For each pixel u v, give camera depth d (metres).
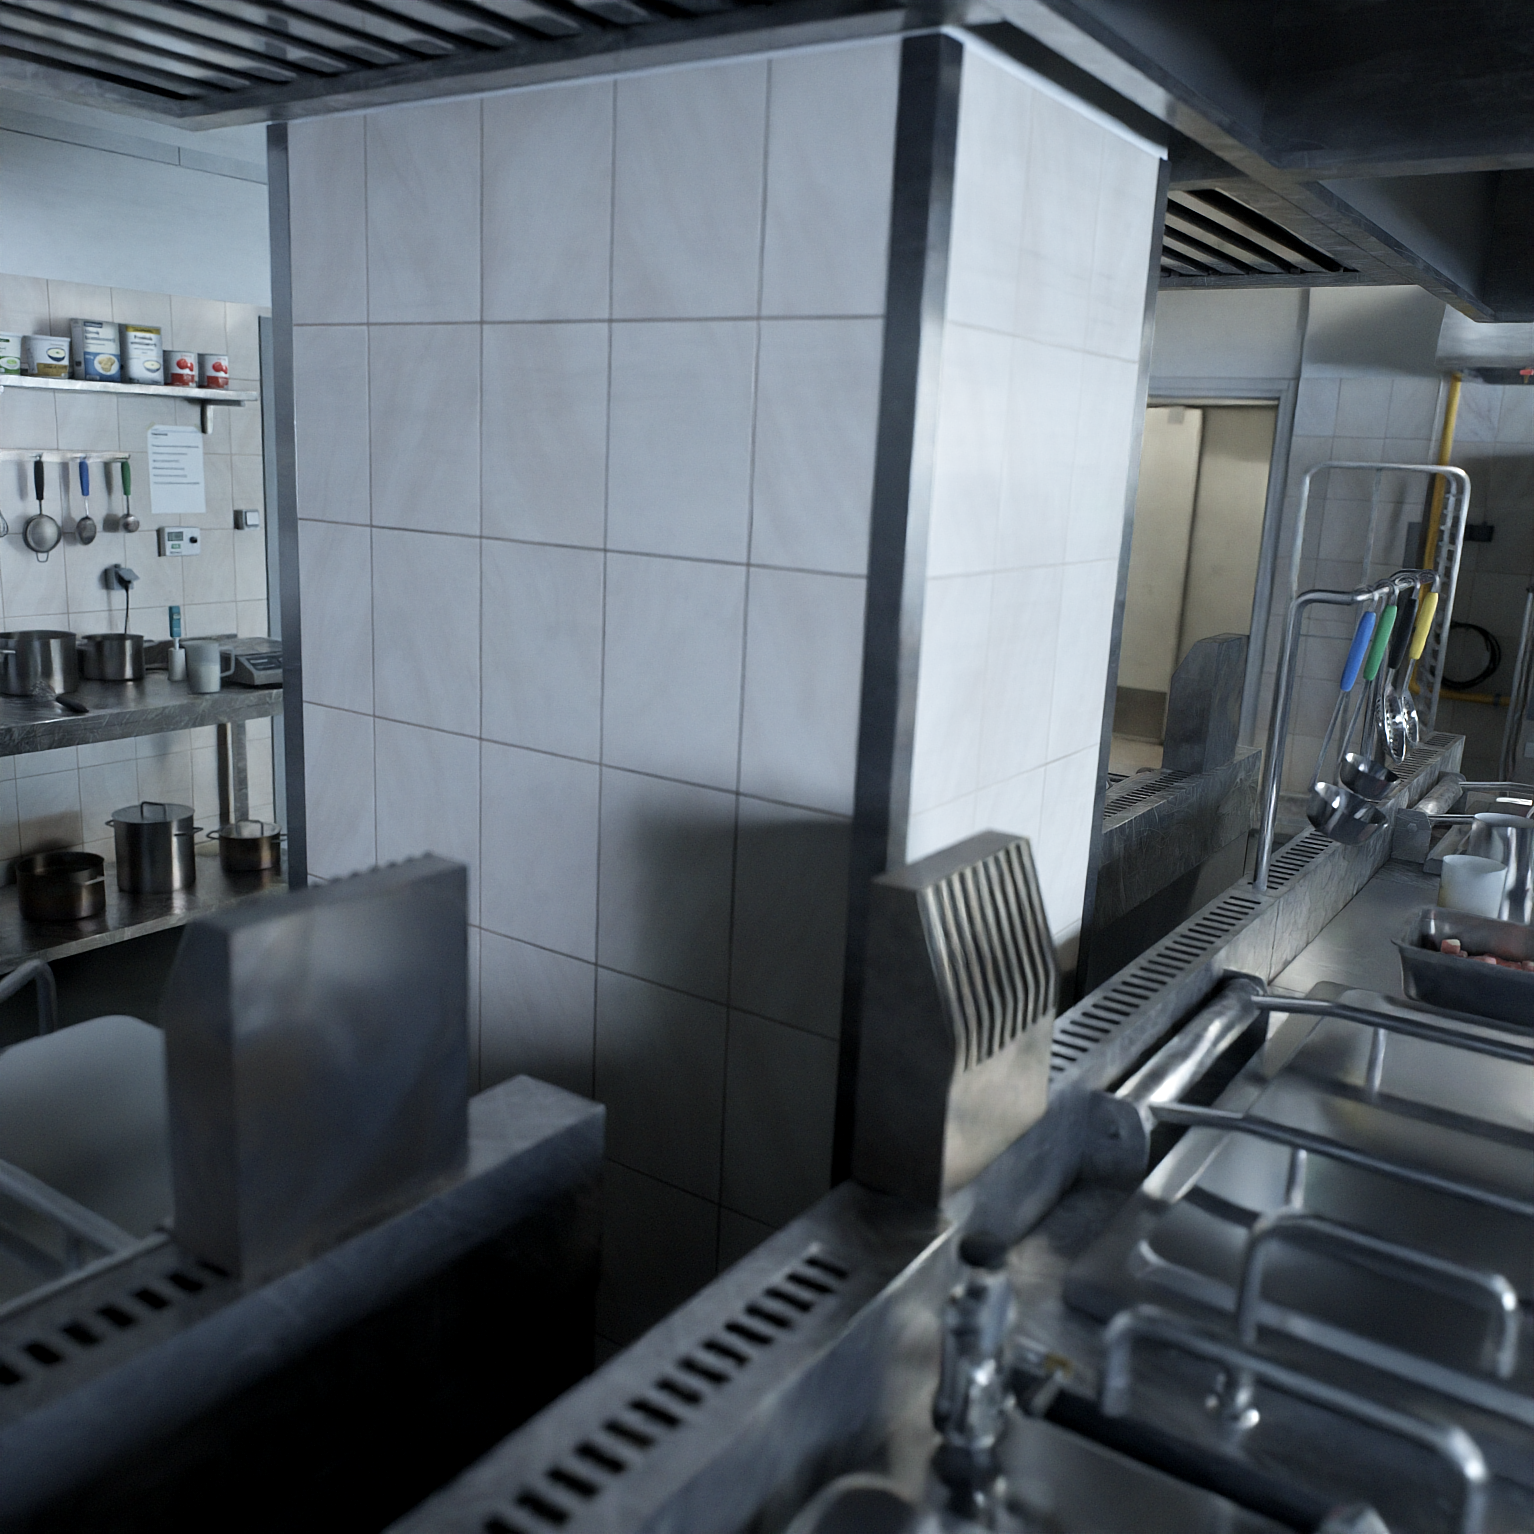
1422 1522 1.104
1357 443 6.167
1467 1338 1.259
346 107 1.827
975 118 1.453
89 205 4.497
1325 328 6.171
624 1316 1.912
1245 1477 1.161
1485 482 5.953
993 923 1.309
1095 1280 1.353
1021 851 1.382
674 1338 1.054
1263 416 8.226
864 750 1.551
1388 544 6.160
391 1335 1.216
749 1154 1.740
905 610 1.498
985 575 1.650
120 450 4.712
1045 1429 1.190
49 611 4.601
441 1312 1.265
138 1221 1.311
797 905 1.638
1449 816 2.988
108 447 4.676
